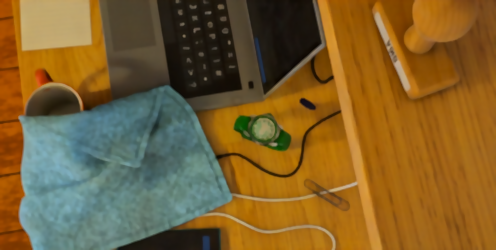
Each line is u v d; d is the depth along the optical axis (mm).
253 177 929
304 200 925
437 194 366
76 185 875
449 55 367
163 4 964
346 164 939
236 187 925
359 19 387
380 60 382
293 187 928
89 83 948
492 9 392
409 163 369
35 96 854
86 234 897
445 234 361
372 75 380
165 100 929
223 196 914
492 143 374
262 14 904
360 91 377
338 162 939
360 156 369
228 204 919
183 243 896
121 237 889
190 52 950
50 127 820
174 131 916
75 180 889
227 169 930
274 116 949
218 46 953
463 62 384
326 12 391
